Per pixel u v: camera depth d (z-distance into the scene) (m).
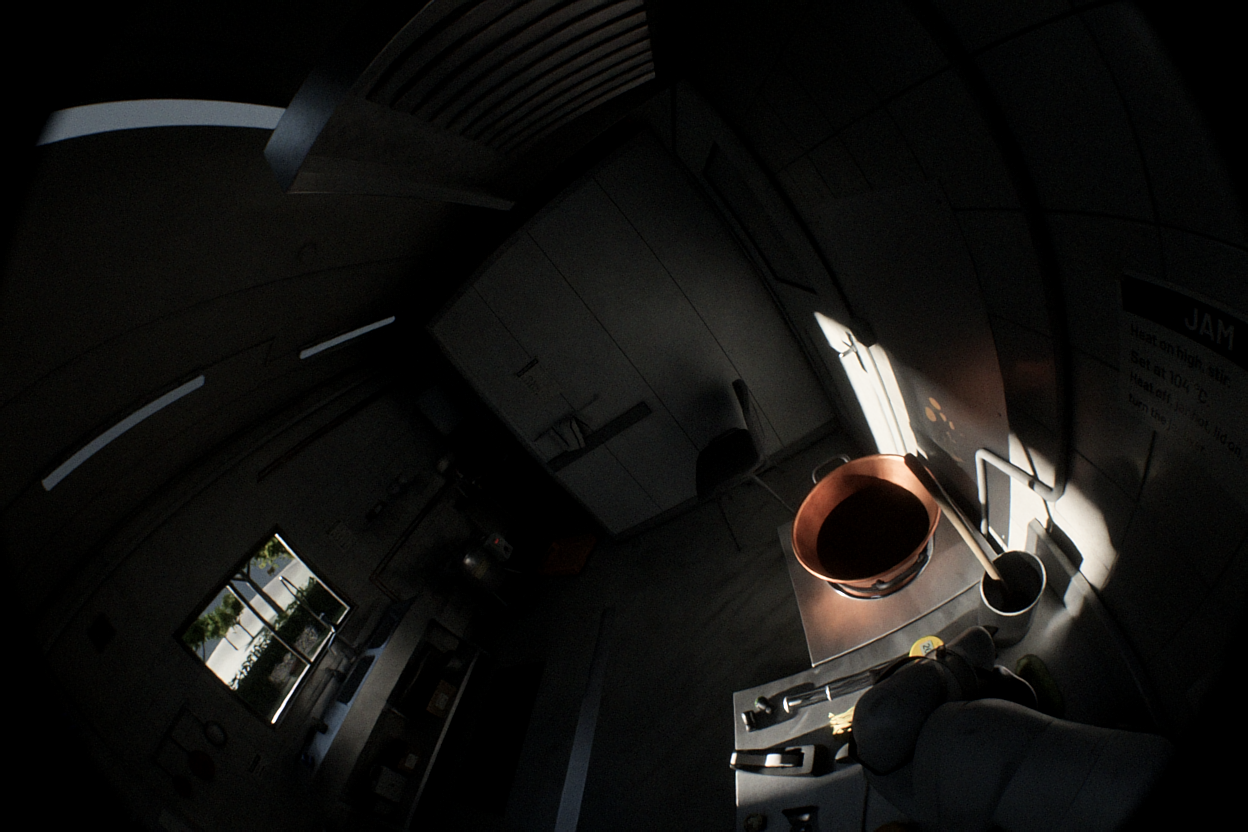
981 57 0.107
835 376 1.738
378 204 1.606
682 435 2.509
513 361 2.412
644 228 1.973
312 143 0.235
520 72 0.447
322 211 1.254
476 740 1.780
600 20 0.374
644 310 2.181
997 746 0.079
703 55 0.544
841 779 0.330
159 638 0.667
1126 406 0.131
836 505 0.936
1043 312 0.226
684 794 0.970
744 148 0.776
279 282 1.362
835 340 1.289
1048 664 0.222
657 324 2.209
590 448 2.607
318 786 0.809
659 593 2.205
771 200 0.938
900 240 0.457
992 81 0.117
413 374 4.275
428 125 0.458
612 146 3.055
